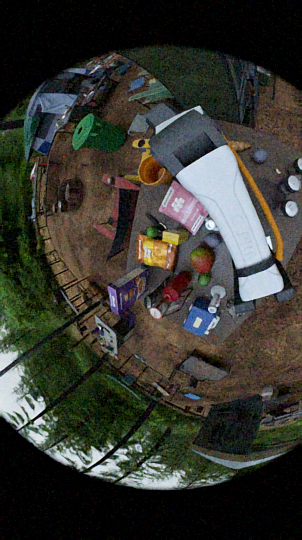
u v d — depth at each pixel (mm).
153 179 576
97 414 5538
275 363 1593
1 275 3767
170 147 100
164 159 110
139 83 586
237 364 2043
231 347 1967
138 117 903
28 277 5358
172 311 649
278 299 136
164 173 469
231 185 102
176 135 91
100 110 1320
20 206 4182
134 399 6183
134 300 825
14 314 4160
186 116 76
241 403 2265
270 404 2003
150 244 712
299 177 265
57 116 1490
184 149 100
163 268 748
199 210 532
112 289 642
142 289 873
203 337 860
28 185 4263
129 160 1616
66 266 4230
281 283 130
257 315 1556
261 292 146
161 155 108
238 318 678
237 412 2230
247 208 109
